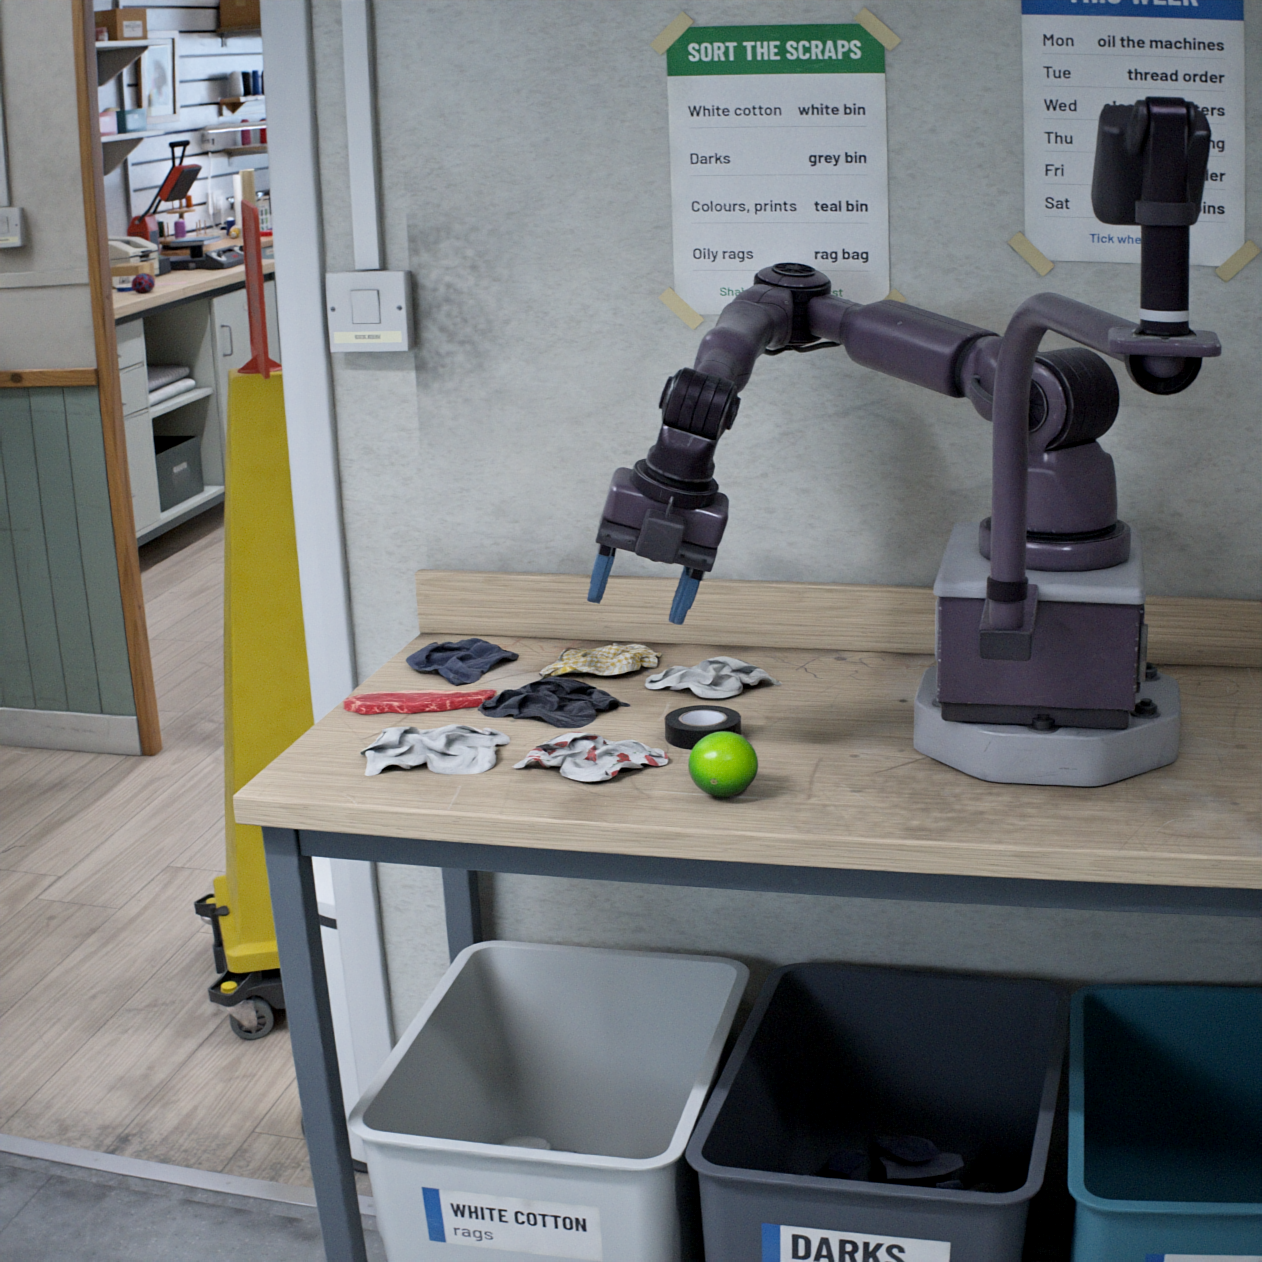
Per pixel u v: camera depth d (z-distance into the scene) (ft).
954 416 5.834
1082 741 4.870
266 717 8.888
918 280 5.718
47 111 11.621
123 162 20.392
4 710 13.213
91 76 11.513
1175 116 3.149
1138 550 5.115
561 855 4.970
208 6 21.919
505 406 6.179
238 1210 7.652
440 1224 5.526
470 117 5.876
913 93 5.524
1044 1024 6.208
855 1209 5.148
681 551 4.832
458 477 6.302
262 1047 9.042
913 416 5.866
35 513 12.625
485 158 5.911
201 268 19.714
